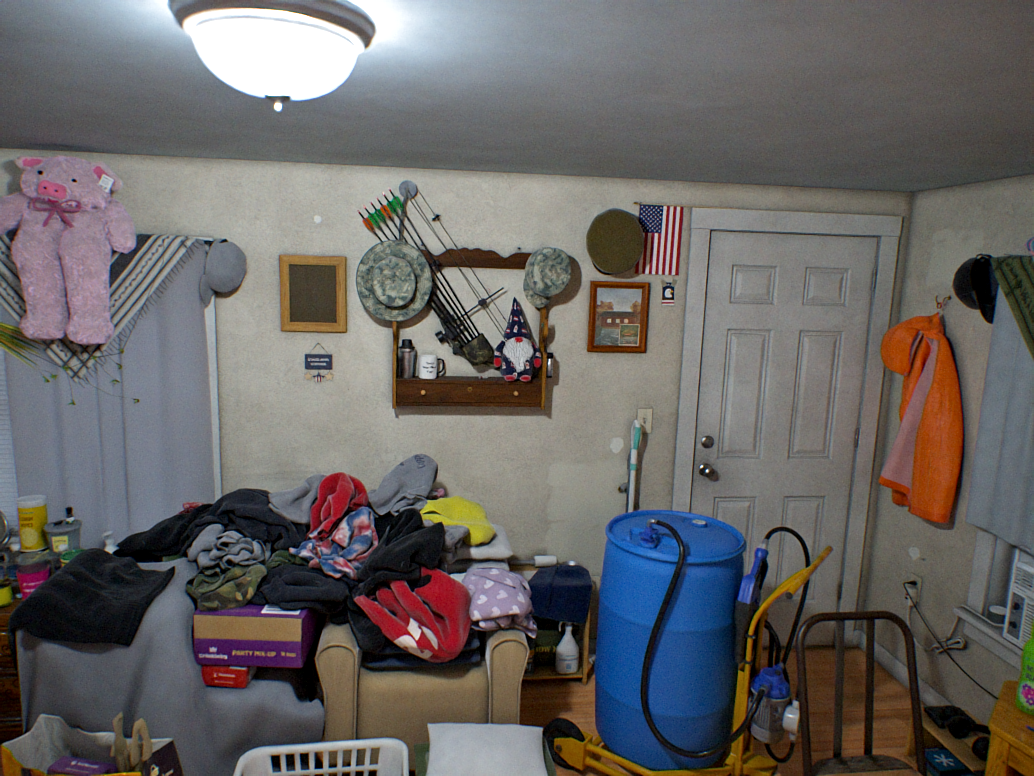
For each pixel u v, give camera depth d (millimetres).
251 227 3083
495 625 2594
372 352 3232
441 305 3188
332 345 3205
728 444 3512
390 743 2498
